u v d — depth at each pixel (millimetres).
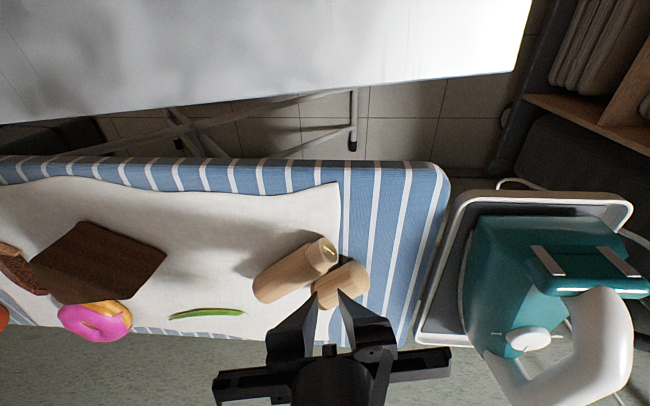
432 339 432
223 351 560
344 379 154
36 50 170
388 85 1020
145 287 388
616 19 603
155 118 1174
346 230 292
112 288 275
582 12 690
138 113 1166
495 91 1003
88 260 281
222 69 168
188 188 275
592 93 691
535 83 820
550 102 751
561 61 757
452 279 347
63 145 1052
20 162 280
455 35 148
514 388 281
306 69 164
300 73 166
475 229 283
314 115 1111
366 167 253
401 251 305
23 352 568
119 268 292
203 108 1130
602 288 193
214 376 521
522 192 262
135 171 268
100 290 273
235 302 393
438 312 393
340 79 166
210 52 163
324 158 1226
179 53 164
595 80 670
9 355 563
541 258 215
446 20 144
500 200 256
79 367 540
